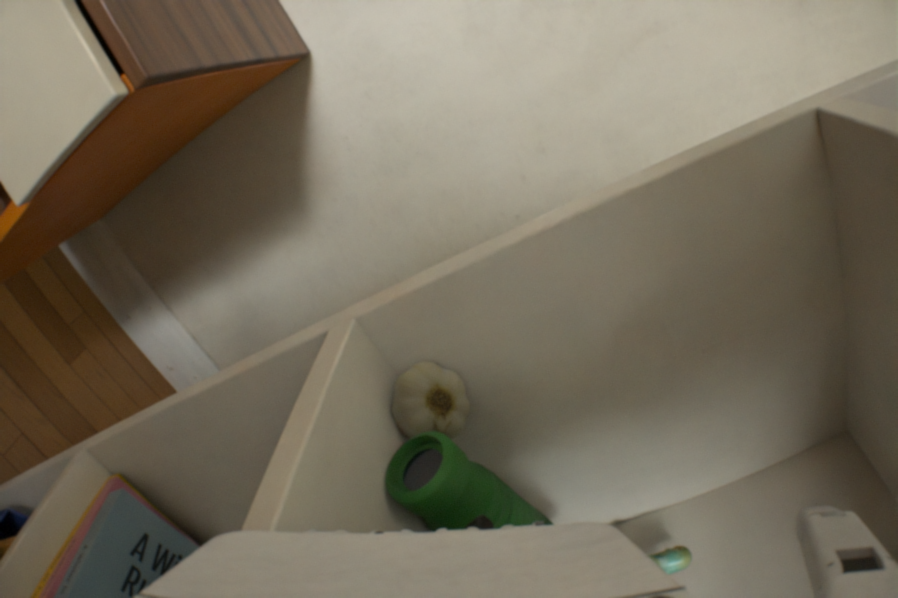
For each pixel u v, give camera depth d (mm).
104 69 287
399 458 251
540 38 642
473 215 782
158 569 337
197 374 968
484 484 248
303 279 853
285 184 767
